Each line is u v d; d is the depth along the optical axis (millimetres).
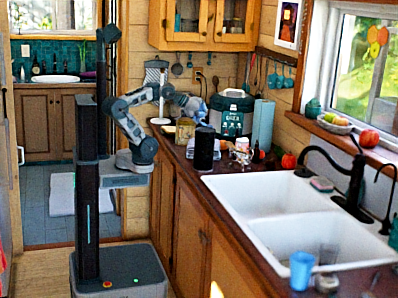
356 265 1581
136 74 3121
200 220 2296
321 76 2468
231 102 2688
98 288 2503
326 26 2404
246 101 2709
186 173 2360
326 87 2480
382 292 1460
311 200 2172
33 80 4575
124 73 3123
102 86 2508
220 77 3296
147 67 3093
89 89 4653
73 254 2801
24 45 4777
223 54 3248
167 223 2937
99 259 2765
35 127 4621
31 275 3012
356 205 1959
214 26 2859
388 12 1976
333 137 2155
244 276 1786
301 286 1435
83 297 2452
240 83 3267
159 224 3131
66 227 3610
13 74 4840
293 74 2574
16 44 4759
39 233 3504
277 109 2766
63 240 3428
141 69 3120
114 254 2823
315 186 2166
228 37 2884
